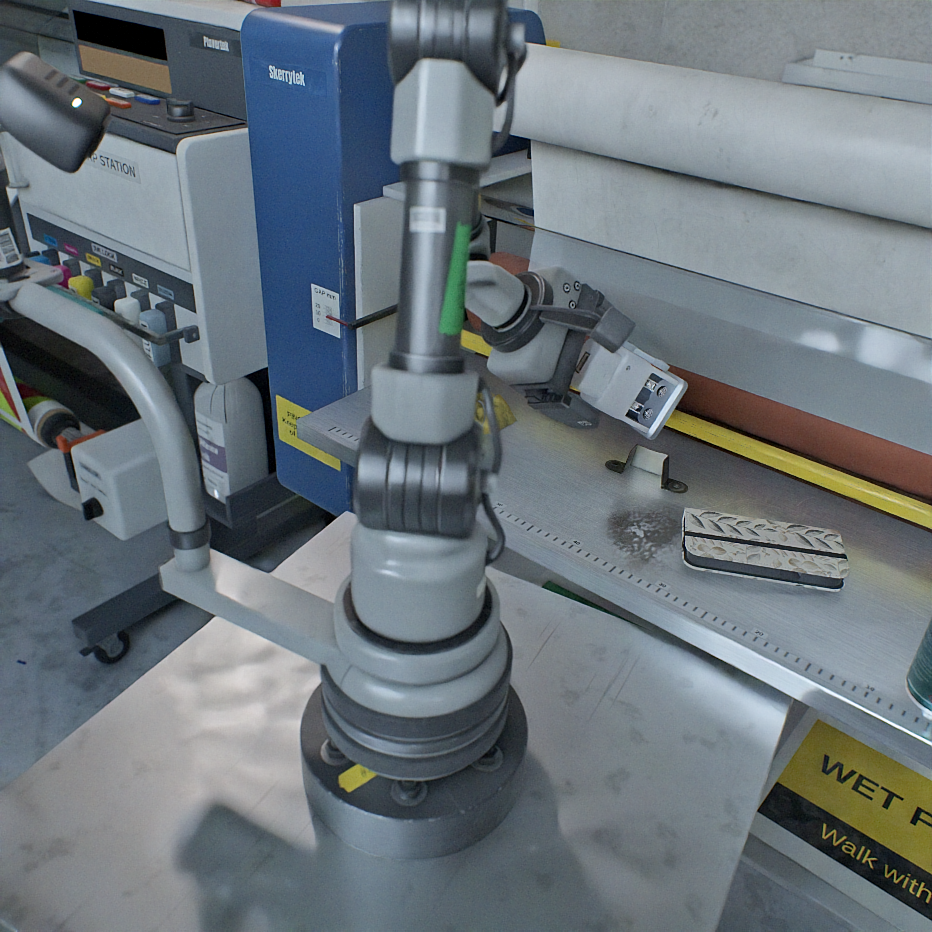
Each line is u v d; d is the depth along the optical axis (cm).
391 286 114.9
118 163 131.8
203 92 136.4
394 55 48.4
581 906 62.2
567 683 79.9
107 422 218.2
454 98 48.4
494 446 55.2
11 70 59.3
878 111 75.2
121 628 190.5
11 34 195.2
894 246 86.3
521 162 121.8
